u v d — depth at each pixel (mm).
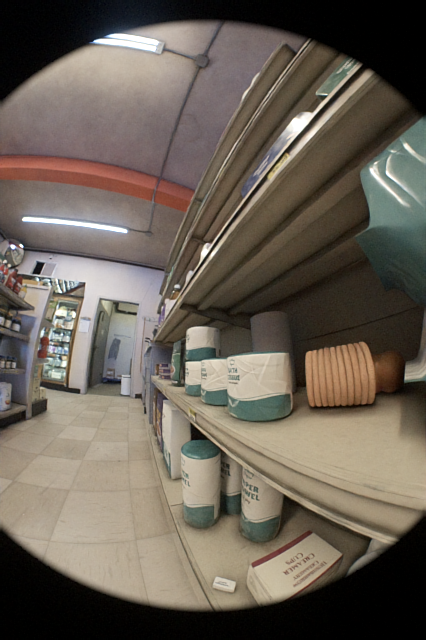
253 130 274
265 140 298
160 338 1268
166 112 903
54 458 496
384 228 69
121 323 5271
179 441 539
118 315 5305
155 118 952
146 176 1609
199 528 227
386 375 153
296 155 110
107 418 1401
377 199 67
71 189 1555
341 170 121
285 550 99
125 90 587
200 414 249
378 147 67
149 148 1293
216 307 623
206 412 242
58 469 427
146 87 607
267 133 276
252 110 349
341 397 159
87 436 895
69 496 297
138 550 167
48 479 330
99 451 739
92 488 398
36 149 791
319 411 178
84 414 1349
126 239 2822
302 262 332
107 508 313
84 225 2286
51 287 1222
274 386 191
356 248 258
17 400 792
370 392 131
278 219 229
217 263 358
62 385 2127
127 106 758
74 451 643
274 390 189
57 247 2646
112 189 1490
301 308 479
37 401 976
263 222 239
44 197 1493
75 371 2318
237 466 342
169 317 660
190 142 1273
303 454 87
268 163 190
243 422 185
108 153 1236
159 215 2361
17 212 1493
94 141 1033
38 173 933
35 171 891
